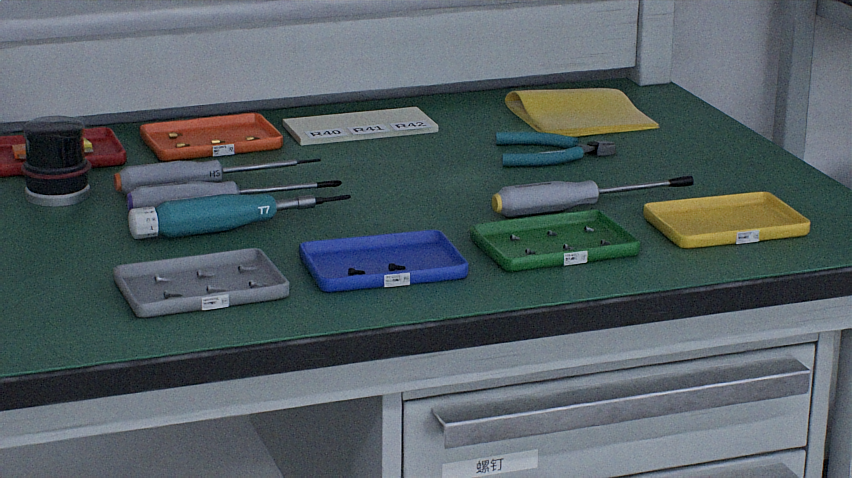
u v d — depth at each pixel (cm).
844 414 178.7
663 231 172.9
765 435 177.8
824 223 176.7
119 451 221.9
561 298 159.3
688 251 169.7
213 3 207.3
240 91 202.8
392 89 217.9
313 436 186.3
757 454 179.2
